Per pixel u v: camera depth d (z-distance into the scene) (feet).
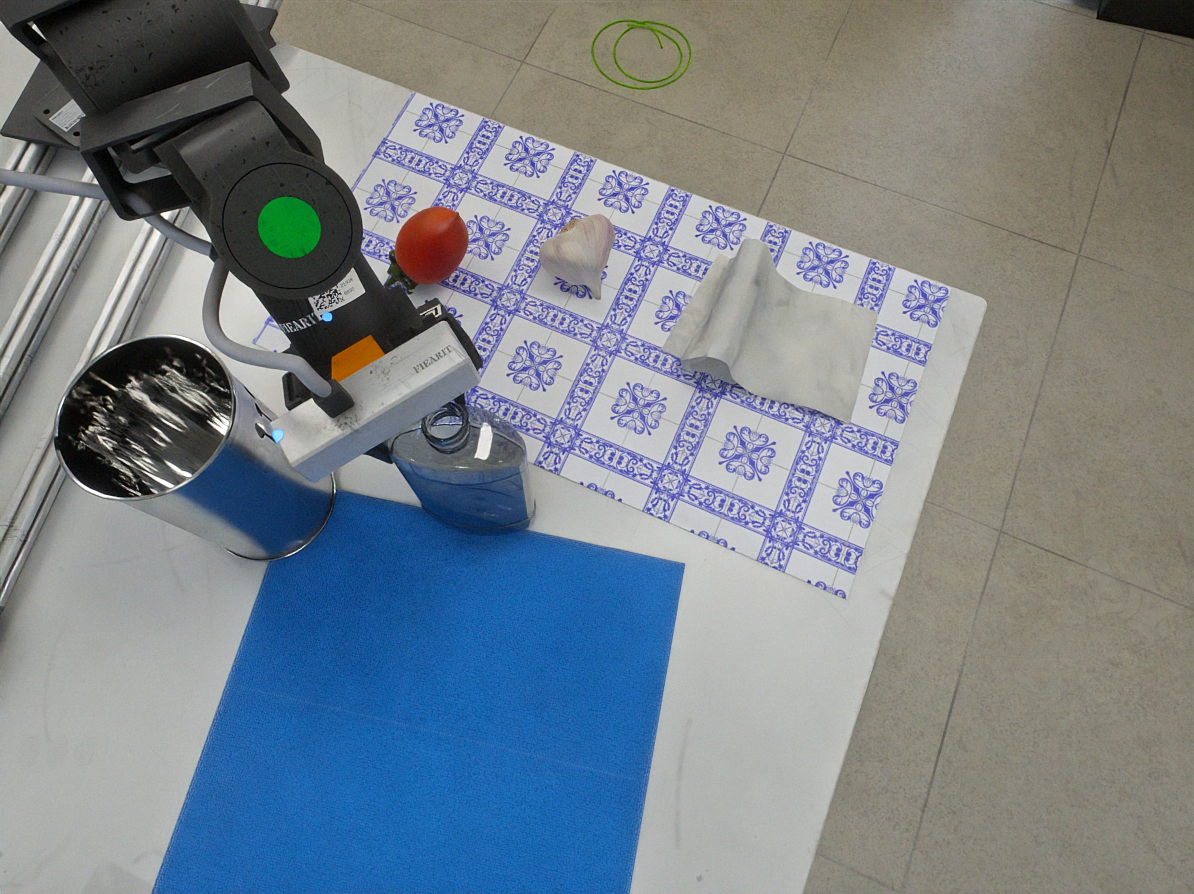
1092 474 4.554
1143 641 4.245
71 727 1.898
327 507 2.043
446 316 1.434
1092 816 3.969
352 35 5.700
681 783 1.841
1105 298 4.929
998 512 4.486
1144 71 5.506
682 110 5.450
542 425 2.134
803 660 1.929
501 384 2.175
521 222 2.349
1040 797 3.999
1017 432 4.644
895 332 2.215
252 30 1.124
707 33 5.672
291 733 1.884
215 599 1.994
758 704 1.897
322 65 2.561
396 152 2.438
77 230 2.284
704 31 5.679
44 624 1.979
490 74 5.571
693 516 2.045
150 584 2.009
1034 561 4.392
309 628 1.964
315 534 2.038
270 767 1.860
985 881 3.879
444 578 2.002
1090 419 4.666
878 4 5.740
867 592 1.982
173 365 1.671
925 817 3.973
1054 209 5.148
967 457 4.596
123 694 1.921
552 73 5.569
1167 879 3.877
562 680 1.917
